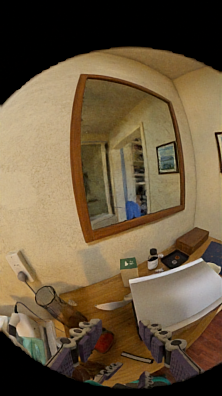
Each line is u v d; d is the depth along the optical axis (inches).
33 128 5.66
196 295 5.28
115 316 10.01
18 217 7.93
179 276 7.52
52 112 6.08
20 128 4.30
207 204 25.15
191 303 4.80
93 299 12.69
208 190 23.75
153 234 20.76
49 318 11.41
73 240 12.85
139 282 7.64
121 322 9.09
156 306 5.30
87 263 14.67
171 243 25.45
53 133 7.69
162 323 3.96
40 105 4.23
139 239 19.06
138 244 19.25
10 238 7.36
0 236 6.18
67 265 12.93
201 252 20.47
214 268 12.04
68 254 12.77
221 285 5.12
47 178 9.28
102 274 16.62
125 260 15.65
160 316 4.49
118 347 5.39
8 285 6.40
